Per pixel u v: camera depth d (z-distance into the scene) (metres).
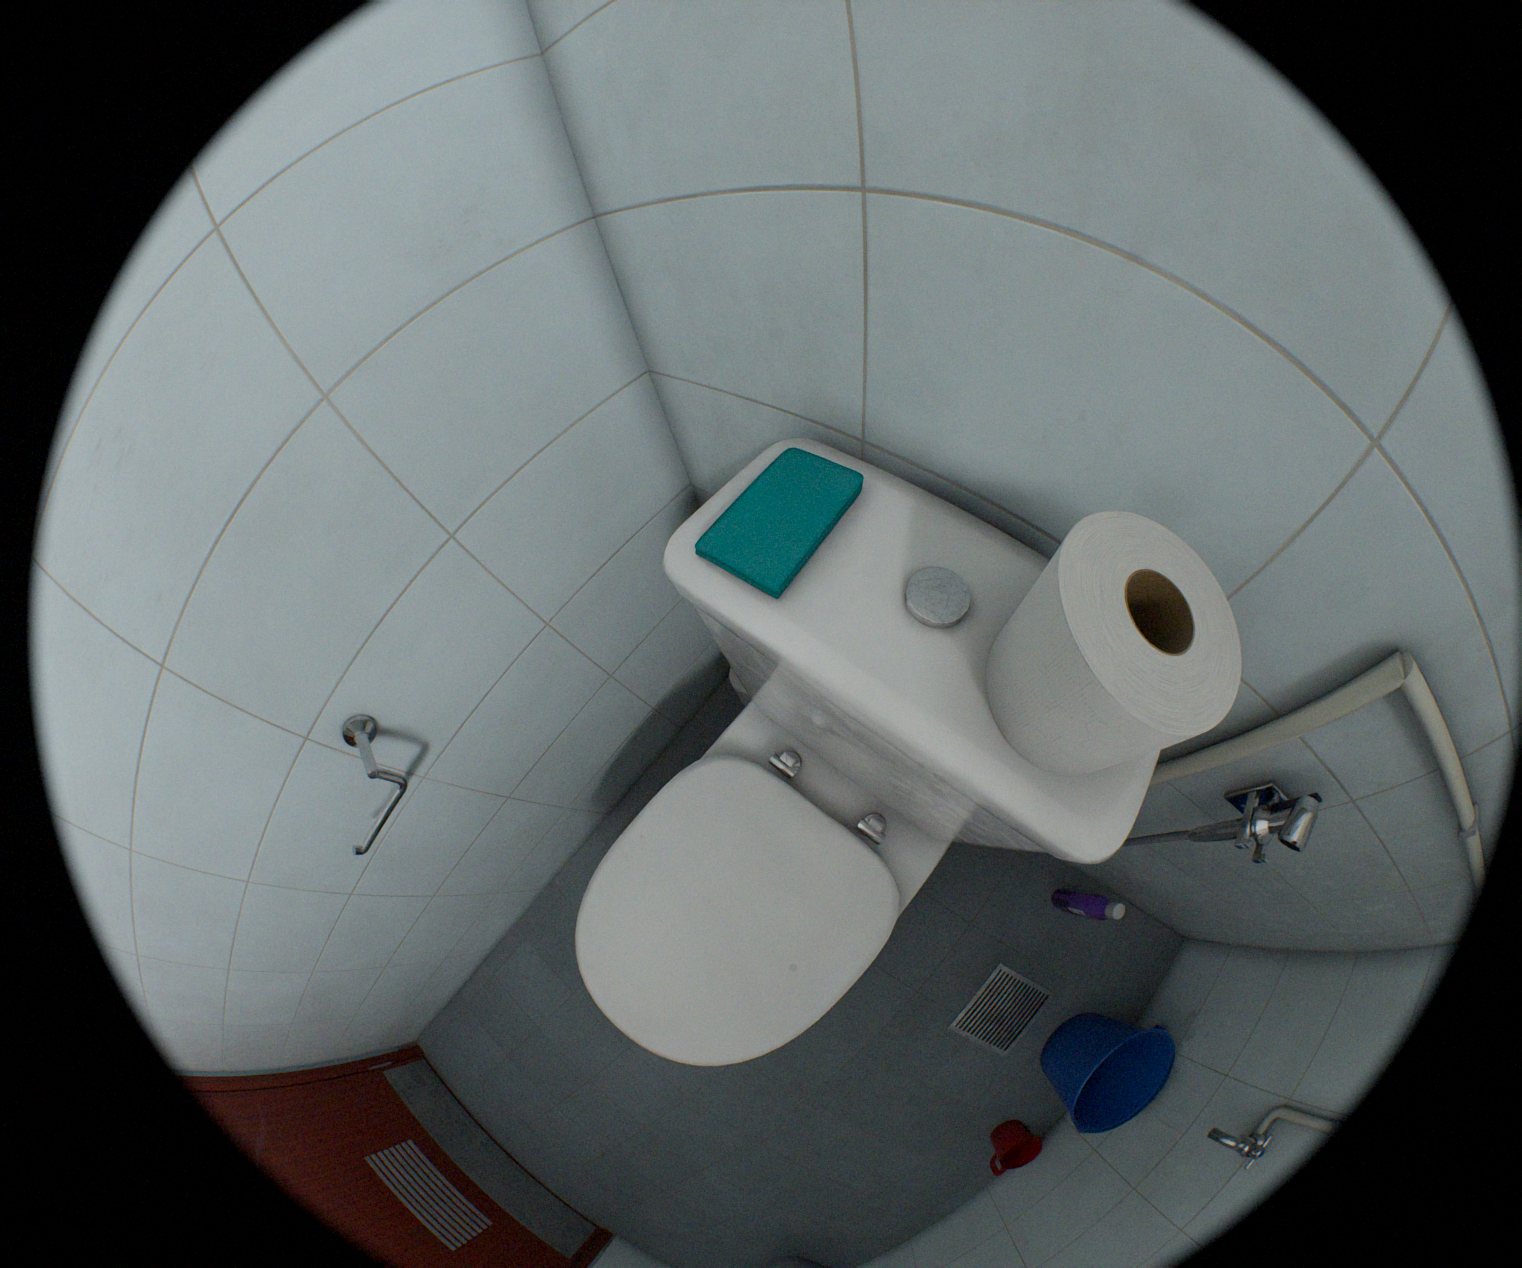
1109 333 0.134
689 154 0.165
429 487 0.301
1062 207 0.098
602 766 0.832
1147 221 0.075
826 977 0.416
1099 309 0.128
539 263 0.251
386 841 0.406
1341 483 0.069
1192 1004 0.396
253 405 0.114
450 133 0.096
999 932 0.739
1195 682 0.117
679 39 0.074
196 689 0.126
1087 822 0.183
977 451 0.257
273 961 0.191
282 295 0.087
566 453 0.413
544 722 0.615
